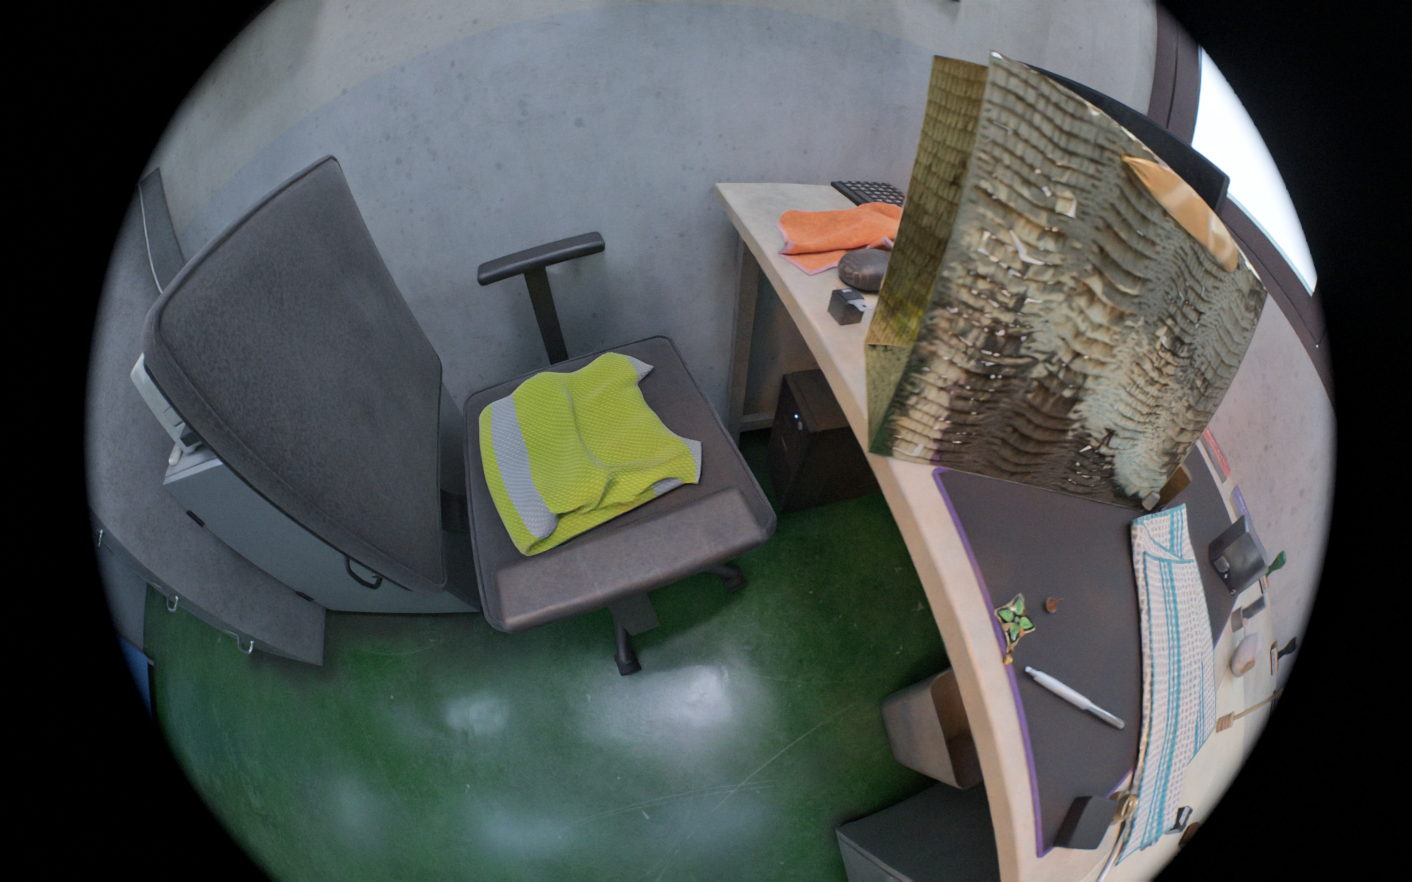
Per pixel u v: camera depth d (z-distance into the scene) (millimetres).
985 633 191
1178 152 159
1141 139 220
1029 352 183
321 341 261
